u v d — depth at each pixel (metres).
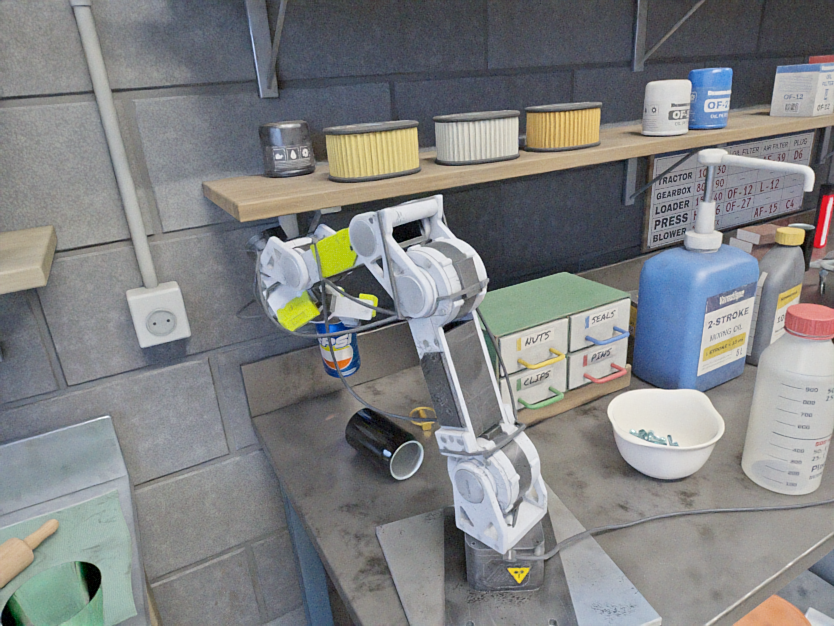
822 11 1.433
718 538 0.652
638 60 1.165
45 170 0.745
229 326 0.928
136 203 0.790
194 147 0.824
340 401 1.003
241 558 1.070
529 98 1.080
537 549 0.563
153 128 0.792
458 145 0.794
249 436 1.003
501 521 0.544
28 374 0.805
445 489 0.766
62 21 0.708
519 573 0.573
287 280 0.672
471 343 0.561
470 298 0.533
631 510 0.704
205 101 0.813
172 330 0.837
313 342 1.011
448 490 0.763
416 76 0.962
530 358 0.834
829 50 1.502
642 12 1.133
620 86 1.180
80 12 0.696
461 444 0.549
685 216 1.385
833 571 1.347
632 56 1.164
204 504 1.000
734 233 1.487
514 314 0.862
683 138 0.954
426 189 0.745
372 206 0.991
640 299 0.954
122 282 0.830
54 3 0.698
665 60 1.227
